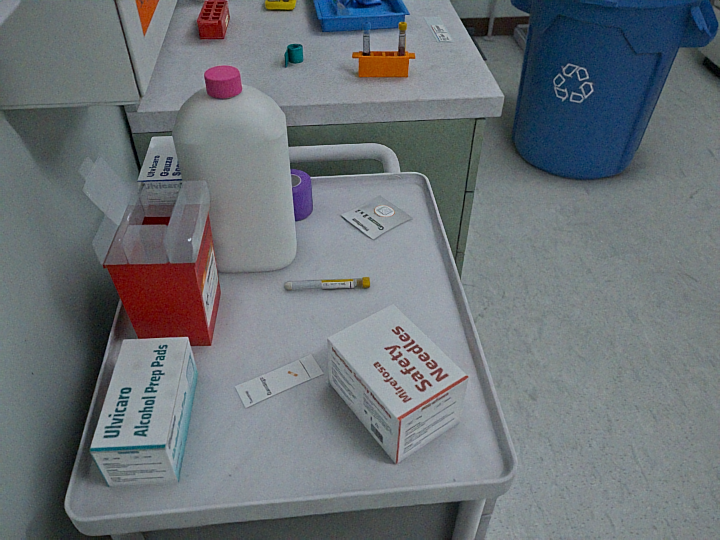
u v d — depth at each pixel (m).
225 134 0.659
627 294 1.960
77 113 0.782
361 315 0.745
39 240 0.650
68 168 0.741
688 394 1.676
